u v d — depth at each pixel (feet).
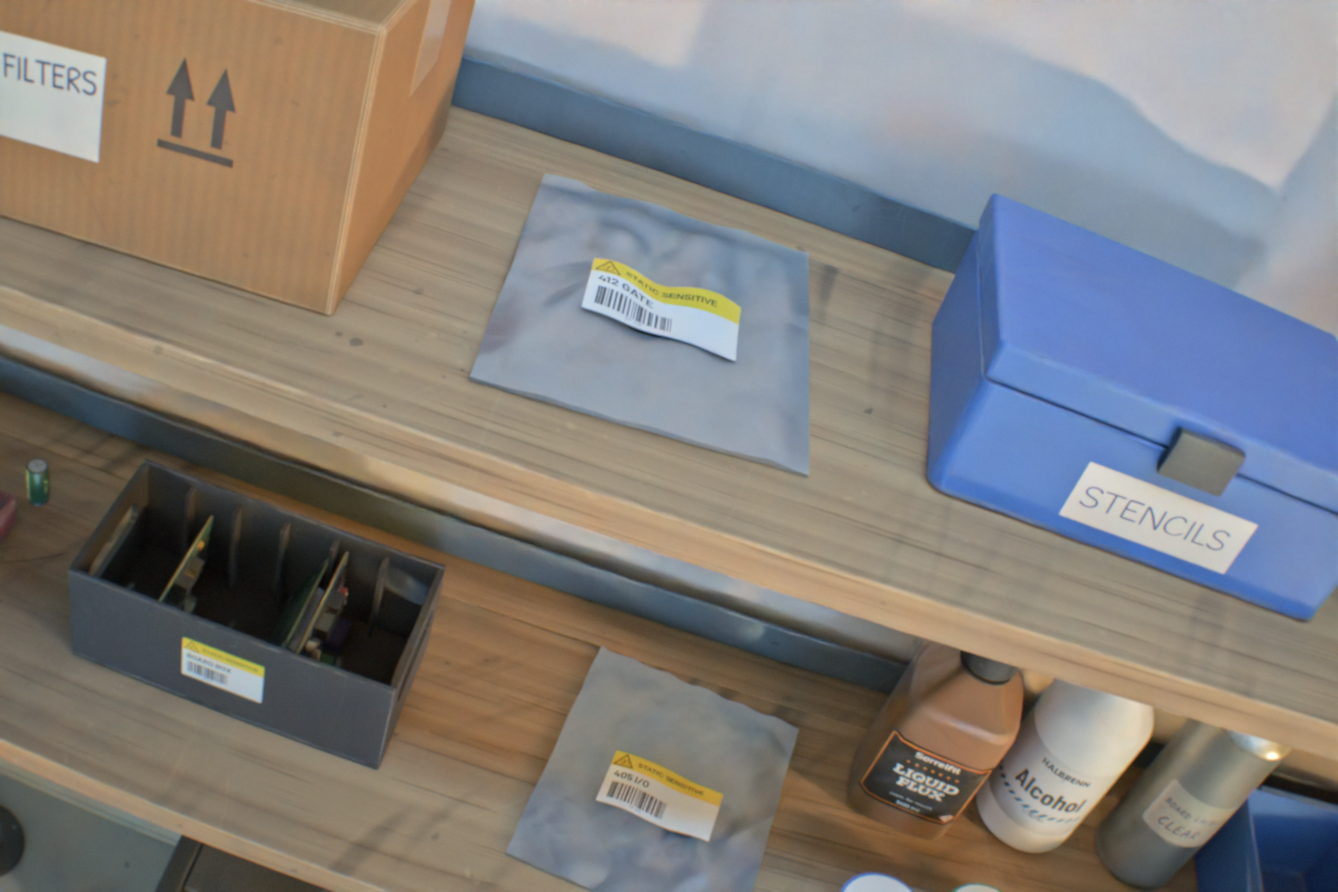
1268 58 2.074
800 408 1.876
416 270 1.885
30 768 2.244
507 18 2.262
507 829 2.427
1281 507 1.732
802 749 2.792
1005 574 1.733
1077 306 1.814
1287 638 1.804
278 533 2.586
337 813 2.340
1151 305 1.896
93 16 1.507
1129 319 1.835
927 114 2.249
